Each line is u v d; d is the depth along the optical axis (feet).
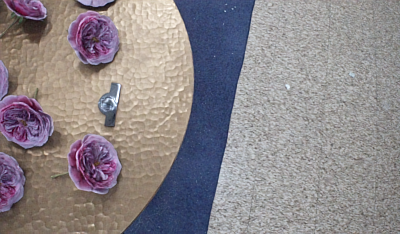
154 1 2.367
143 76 2.129
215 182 3.357
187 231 3.142
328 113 3.880
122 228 1.769
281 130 3.709
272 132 3.683
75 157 1.687
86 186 1.662
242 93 3.818
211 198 3.291
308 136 3.728
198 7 4.171
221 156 3.471
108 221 1.772
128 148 1.937
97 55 2.039
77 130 1.935
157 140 1.980
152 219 3.138
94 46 2.067
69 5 2.255
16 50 2.071
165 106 2.072
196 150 3.456
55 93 2.001
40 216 1.727
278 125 3.727
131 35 2.233
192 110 3.623
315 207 3.429
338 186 3.553
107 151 1.802
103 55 2.070
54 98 1.988
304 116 3.819
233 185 3.392
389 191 3.616
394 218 3.501
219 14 4.177
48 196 1.773
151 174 1.899
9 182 1.678
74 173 1.639
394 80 4.222
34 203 1.747
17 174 1.716
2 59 2.033
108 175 1.780
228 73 3.870
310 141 3.708
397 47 4.461
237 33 4.106
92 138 1.743
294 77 4.003
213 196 3.301
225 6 4.240
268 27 4.236
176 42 2.264
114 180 1.788
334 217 3.417
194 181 3.330
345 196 3.521
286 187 3.466
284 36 4.218
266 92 3.868
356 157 3.716
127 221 1.786
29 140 1.812
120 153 1.920
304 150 3.656
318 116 3.845
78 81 2.052
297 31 4.279
